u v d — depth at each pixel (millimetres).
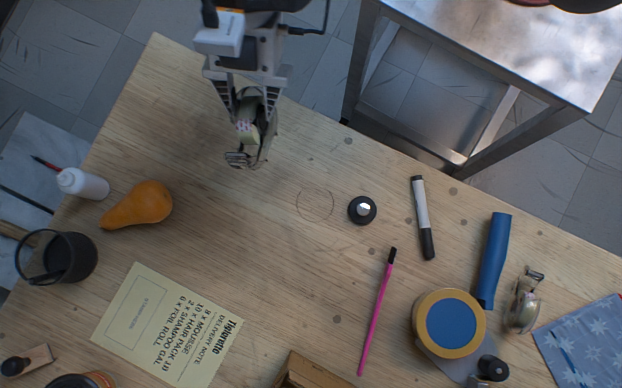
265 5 510
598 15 977
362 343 922
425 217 924
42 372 920
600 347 912
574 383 910
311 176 948
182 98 962
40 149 1614
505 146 1305
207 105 960
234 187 947
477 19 978
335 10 1909
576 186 1850
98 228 941
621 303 914
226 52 478
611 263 933
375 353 920
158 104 961
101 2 1914
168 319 926
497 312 926
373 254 935
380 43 1685
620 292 928
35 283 808
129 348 922
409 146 1865
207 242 938
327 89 1884
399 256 935
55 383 799
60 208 945
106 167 951
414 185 933
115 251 938
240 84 964
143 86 964
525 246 936
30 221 1344
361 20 1090
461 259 934
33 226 1343
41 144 1616
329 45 1898
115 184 948
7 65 1895
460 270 932
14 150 1614
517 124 1870
